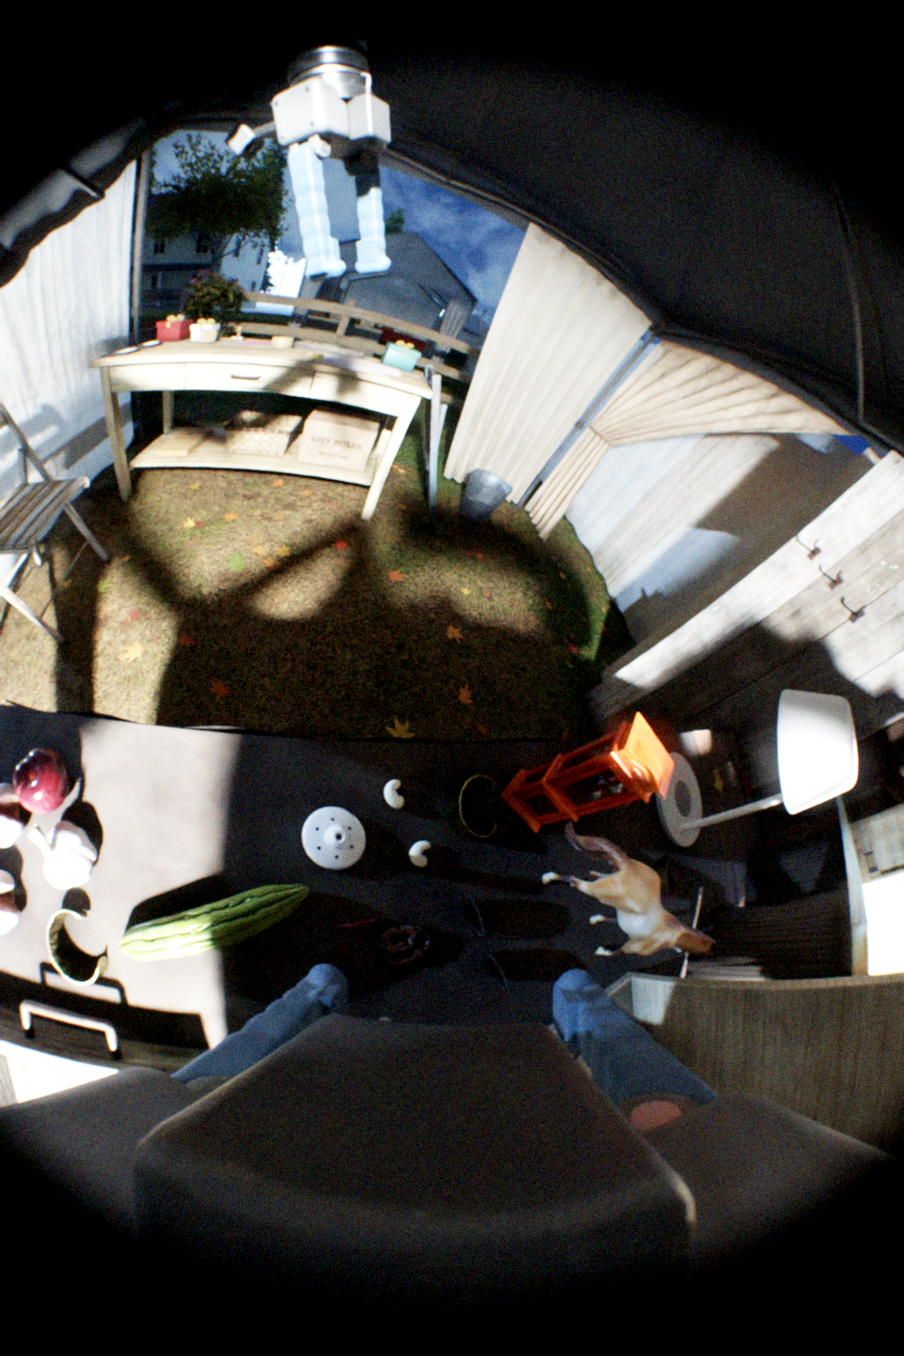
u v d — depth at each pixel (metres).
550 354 1.141
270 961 0.173
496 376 1.307
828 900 0.195
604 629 2.043
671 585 1.829
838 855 0.309
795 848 0.450
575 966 0.276
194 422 1.328
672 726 1.116
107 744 0.177
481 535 1.875
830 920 0.163
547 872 0.327
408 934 0.231
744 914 0.326
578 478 1.802
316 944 0.199
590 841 0.277
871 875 0.159
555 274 0.671
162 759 0.206
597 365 1.181
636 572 2.102
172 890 0.161
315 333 2.093
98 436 0.639
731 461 1.234
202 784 0.218
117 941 0.108
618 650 2.014
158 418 1.181
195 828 0.198
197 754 0.226
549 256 0.572
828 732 0.218
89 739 0.167
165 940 0.119
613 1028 0.053
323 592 1.190
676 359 0.904
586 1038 0.059
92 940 0.093
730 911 0.363
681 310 0.666
